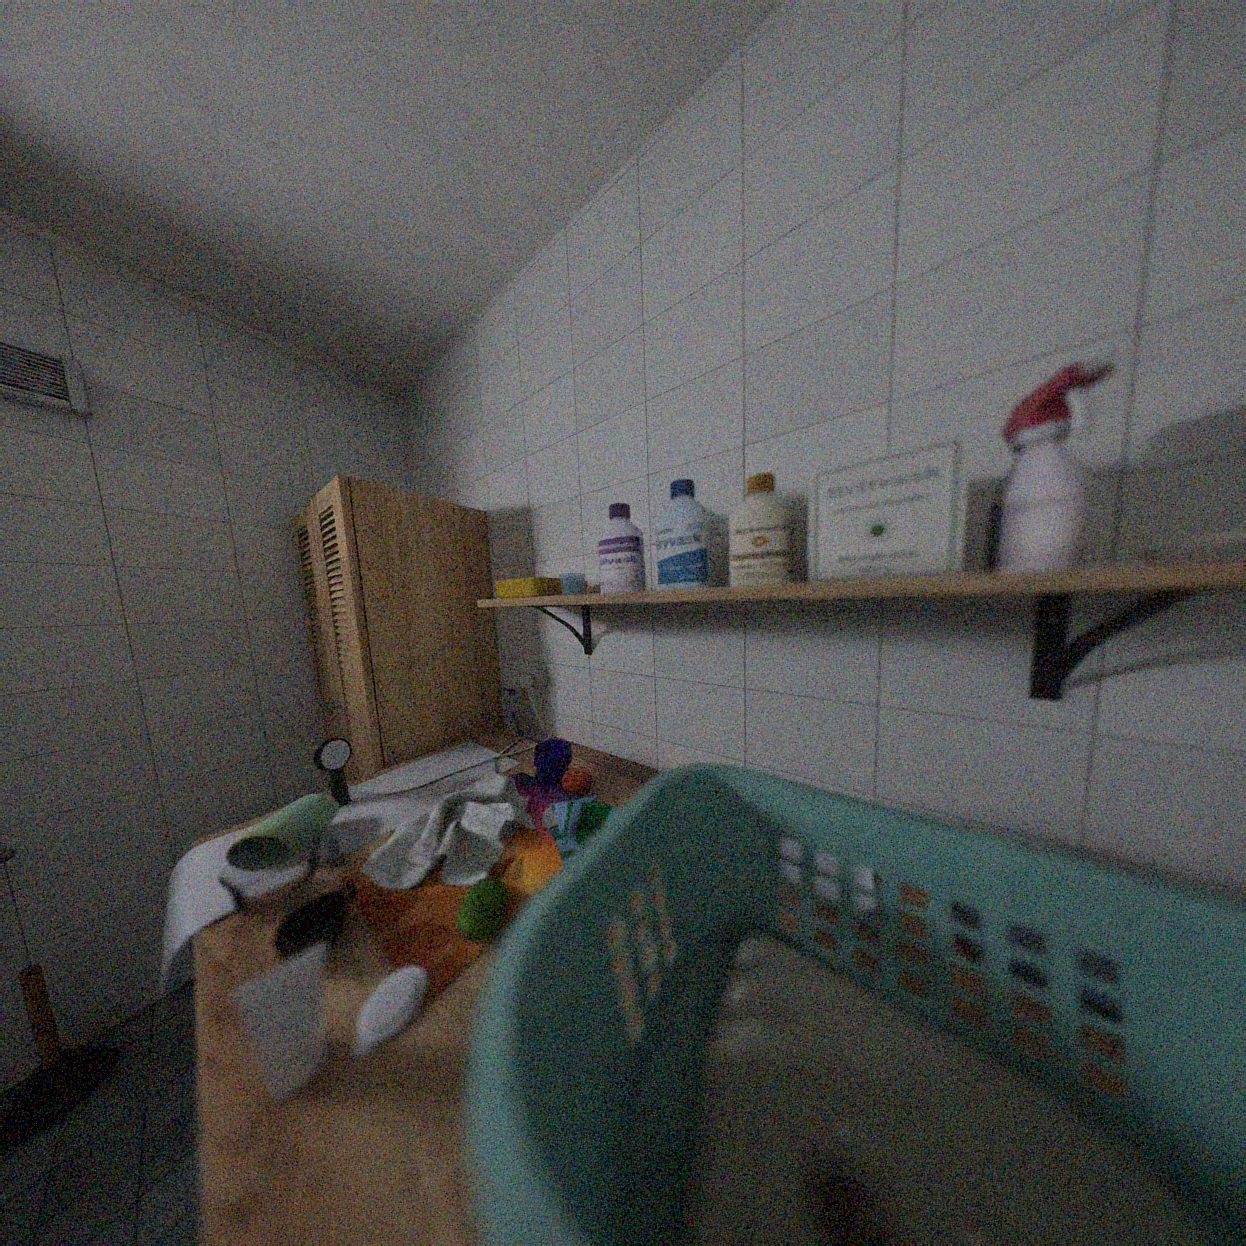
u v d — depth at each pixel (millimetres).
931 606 432
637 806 322
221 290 842
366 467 1203
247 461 958
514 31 474
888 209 416
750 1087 231
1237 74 281
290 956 325
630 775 701
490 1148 121
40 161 596
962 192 379
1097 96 321
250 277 811
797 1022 265
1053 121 338
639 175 605
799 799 344
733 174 514
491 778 678
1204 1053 201
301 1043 253
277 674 1019
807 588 319
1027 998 297
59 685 730
